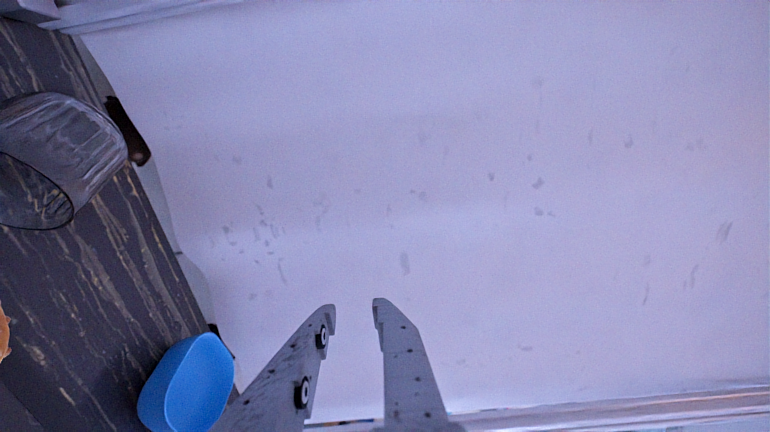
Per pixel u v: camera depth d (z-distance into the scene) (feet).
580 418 1.423
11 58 0.760
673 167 1.097
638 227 1.224
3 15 0.749
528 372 1.464
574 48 0.968
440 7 0.916
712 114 1.055
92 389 0.832
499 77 1.016
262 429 0.220
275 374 0.270
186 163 1.167
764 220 1.204
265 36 0.952
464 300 1.337
